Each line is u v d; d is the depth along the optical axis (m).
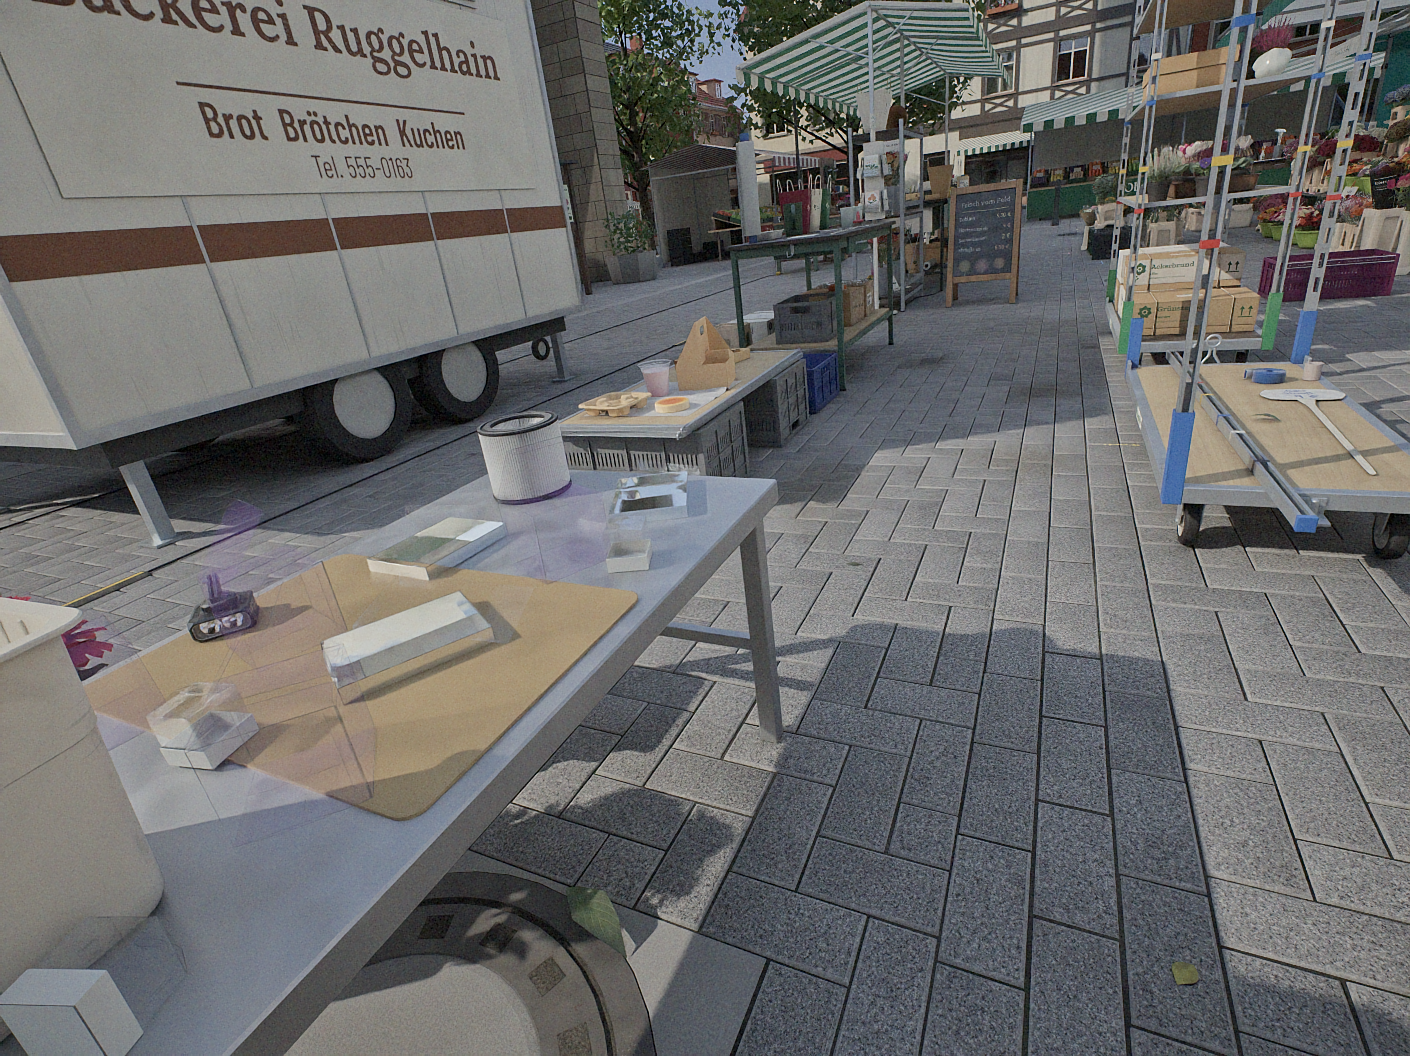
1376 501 1.535
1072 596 1.681
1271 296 2.863
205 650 0.841
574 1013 0.911
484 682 0.708
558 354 5.025
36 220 2.326
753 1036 0.859
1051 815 1.108
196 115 2.721
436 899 1.101
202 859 0.538
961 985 0.885
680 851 1.127
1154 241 7.714
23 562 2.814
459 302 3.997
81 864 0.448
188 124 2.699
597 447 2.482
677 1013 0.896
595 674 0.714
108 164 2.482
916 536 2.071
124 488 3.707
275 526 2.854
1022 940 0.929
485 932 1.035
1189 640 1.467
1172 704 1.307
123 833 0.471
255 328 2.987
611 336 7.053
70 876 0.443
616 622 0.792
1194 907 0.943
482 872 1.141
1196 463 1.811
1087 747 1.232
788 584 1.896
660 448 2.379
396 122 3.530
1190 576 1.696
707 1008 0.897
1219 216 1.457
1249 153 15.621
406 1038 0.907
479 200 4.081
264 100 2.946
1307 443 1.845
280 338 3.086
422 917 1.071
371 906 0.484
